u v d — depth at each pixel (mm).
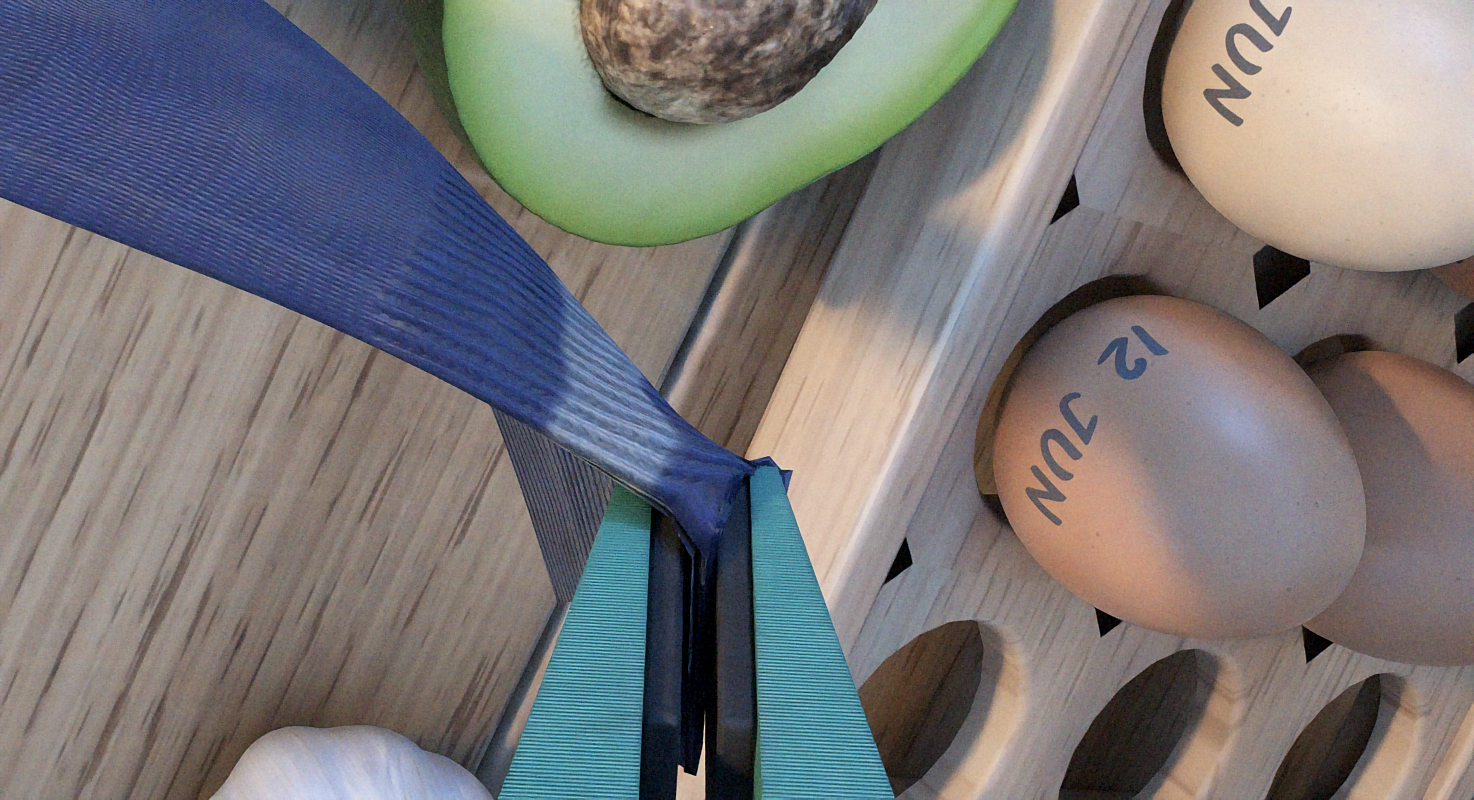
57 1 199
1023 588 404
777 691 146
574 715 142
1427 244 352
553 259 377
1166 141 442
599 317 387
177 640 367
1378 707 509
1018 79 362
